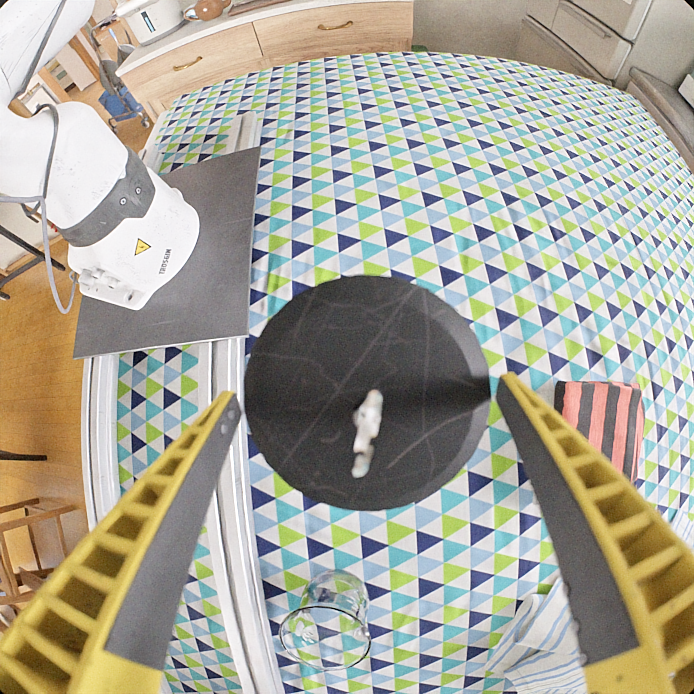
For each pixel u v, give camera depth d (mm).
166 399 362
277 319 96
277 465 102
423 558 291
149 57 639
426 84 464
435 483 99
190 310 335
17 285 1569
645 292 331
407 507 308
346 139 435
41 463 1199
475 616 264
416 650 259
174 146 486
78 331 352
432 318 90
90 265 286
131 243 280
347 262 380
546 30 675
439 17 878
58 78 2381
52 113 129
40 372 1335
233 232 355
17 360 1391
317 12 630
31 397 1306
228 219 361
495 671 232
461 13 837
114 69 1176
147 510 54
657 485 266
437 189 396
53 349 1357
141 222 275
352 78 485
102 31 1271
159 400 363
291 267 386
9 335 1461
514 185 389
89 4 85
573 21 510
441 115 436
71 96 2617
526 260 359
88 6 86
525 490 297
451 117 434
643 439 286
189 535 60
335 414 96
